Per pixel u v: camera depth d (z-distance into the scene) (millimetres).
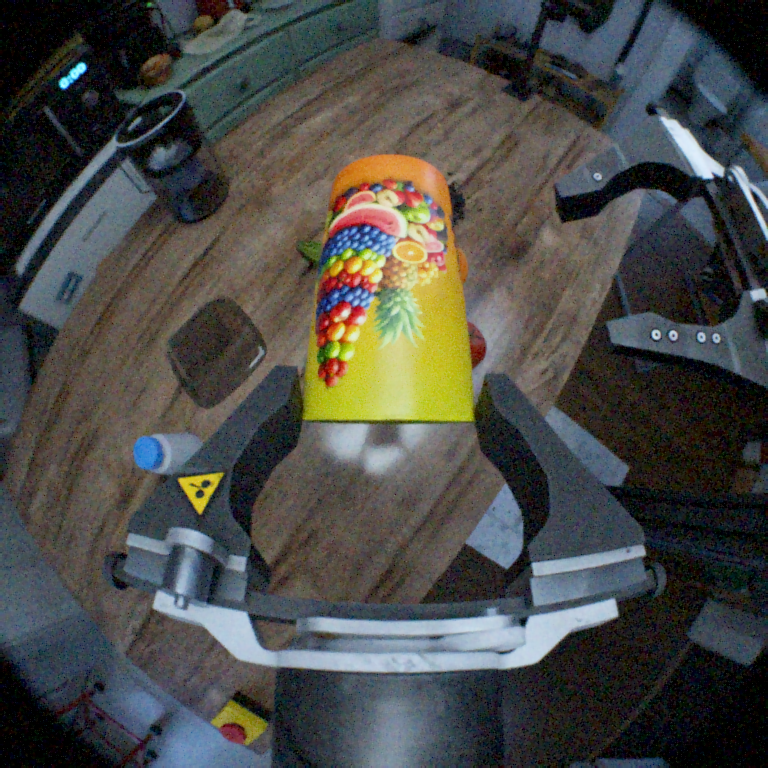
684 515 293
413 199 149
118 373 473
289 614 80
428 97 587
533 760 938
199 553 74
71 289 554
